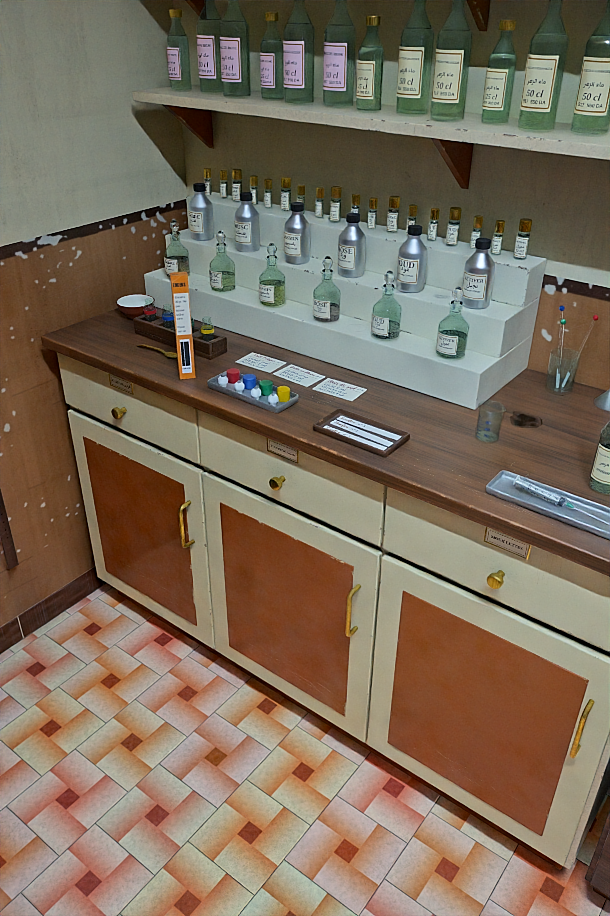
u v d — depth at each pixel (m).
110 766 1.872
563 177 1.522
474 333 1.589
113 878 1.637
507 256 1.617
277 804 1.789
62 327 1.979
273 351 1.809
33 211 1.803
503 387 1.656
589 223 1.529
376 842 1.712
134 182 2.010
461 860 1.678
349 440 1.438
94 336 1.876
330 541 1.576
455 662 1.493
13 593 2.147
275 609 1.796
